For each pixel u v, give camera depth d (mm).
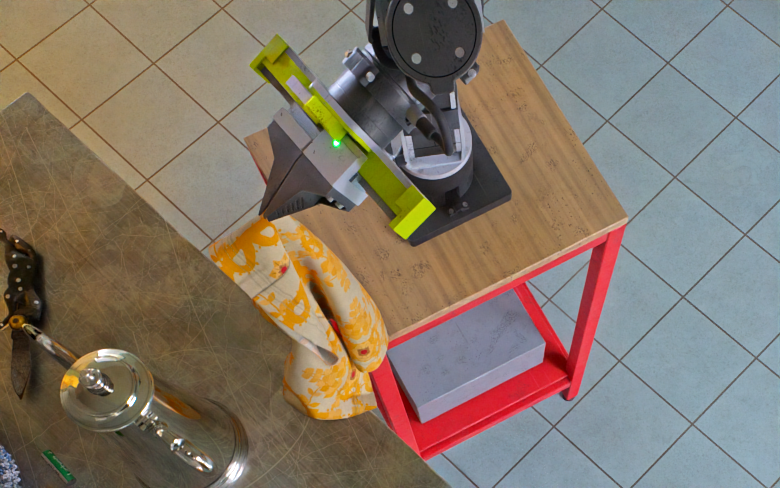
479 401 1687
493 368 1598
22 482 927
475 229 1123
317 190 666
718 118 2015
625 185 1972
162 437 728
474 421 1677
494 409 1684
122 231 999
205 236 1931
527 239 1120
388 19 583
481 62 1182
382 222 1124
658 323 1891
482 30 591
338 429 944
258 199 1954
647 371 1864
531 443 1822
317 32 2059
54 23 2053
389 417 1361
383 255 1112
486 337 1612
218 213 1945
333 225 1122
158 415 768
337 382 910
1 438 938
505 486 1799
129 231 999
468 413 1681
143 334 969
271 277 733
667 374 1862
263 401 951
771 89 2034
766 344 1881
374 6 602
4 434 940
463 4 584
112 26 2054
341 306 827
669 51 2057
